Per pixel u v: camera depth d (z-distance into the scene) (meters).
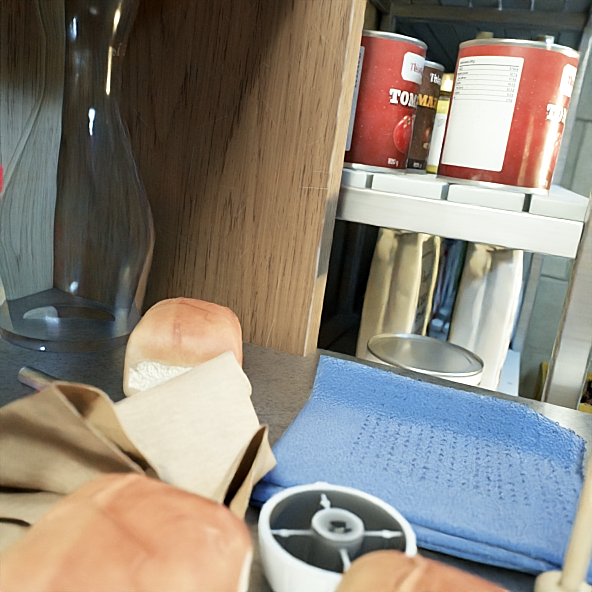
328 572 0.223
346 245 1.535
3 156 0.465
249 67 0.444
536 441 0.343
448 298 1.875
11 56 0.453
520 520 0.268
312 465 0.293
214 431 0.280
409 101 0.559
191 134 0.469
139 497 0.176
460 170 0.527
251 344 0.483
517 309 1.854
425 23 1.423
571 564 0.199
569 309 0.455
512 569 0.251
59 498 0.246
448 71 2.300
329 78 0.426
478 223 0.471
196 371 0.293
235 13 0.441
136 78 0.477
